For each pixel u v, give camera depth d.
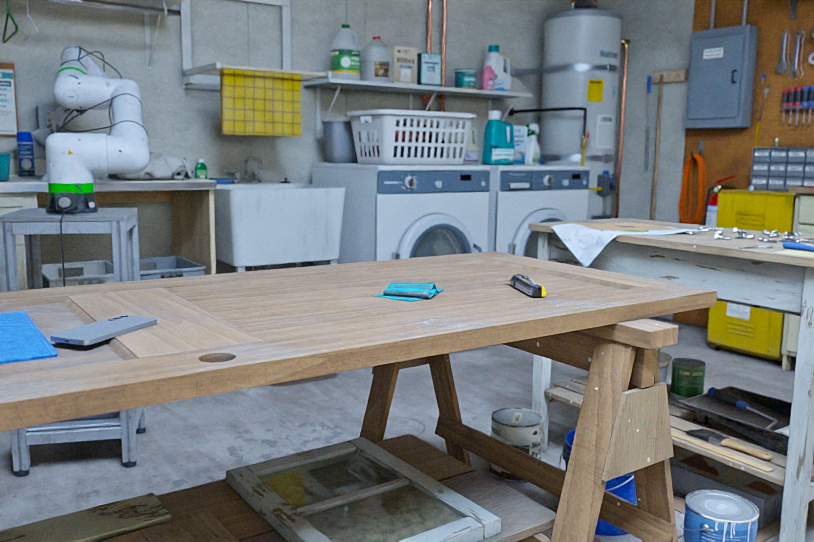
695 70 4.328
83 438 2.377
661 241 2.080
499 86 4.572
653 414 1.517
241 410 2.975
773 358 3.725
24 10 3.239
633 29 4.788
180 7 3.603
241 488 1.674
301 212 3.439
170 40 3.605
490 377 3.462
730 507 1.815
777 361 3.732
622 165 4.941
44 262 3.419
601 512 1.772
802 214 3.464
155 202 3.667
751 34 4.076
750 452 2.029
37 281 2.554
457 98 4.633
